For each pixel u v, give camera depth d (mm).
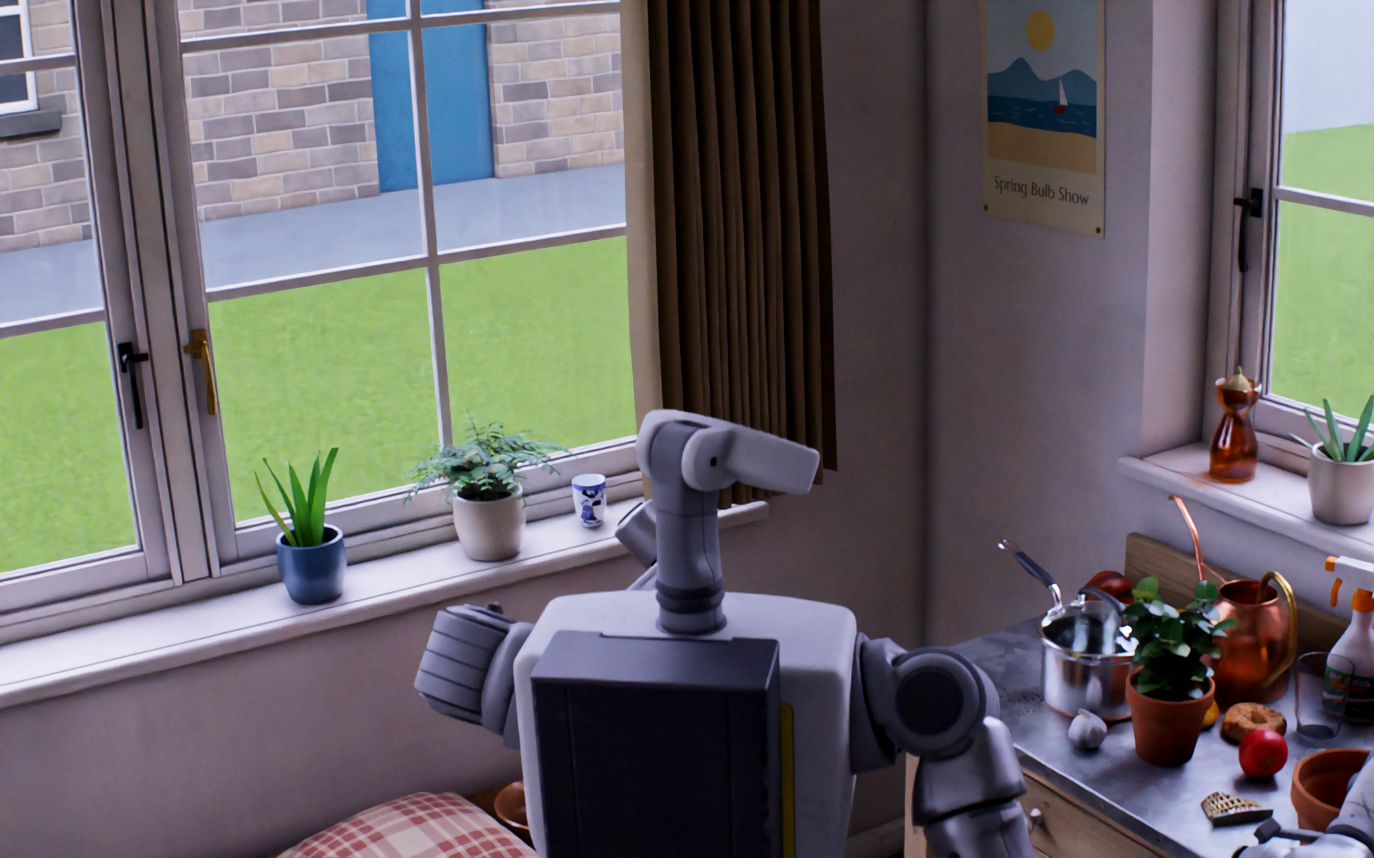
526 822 2532
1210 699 1973
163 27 2283
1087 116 2504
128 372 2344
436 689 1581
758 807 1339
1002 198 2718
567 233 2732
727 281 2592
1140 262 2466
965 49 2730
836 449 2827
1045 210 2631
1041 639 2142
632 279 2532
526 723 1489
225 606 2471
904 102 2824
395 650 2543
